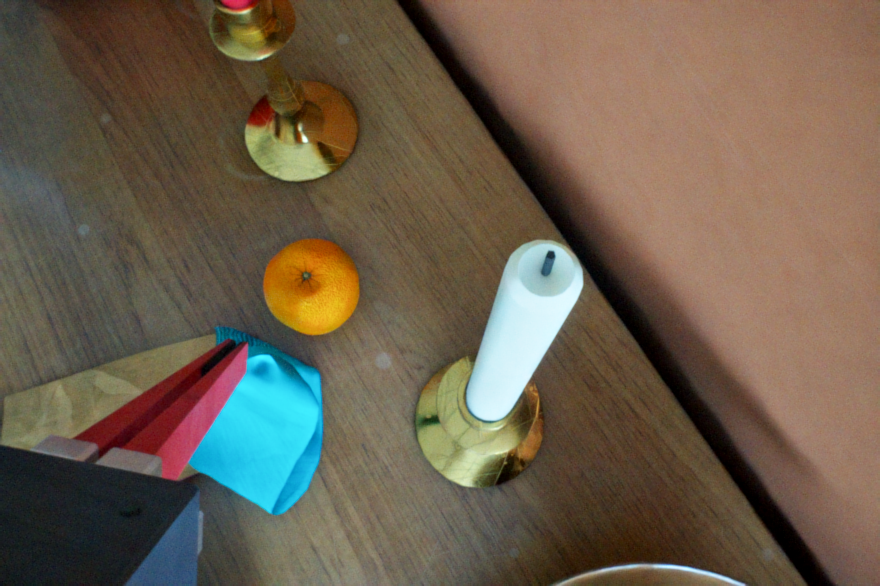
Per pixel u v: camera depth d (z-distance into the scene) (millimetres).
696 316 383
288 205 474
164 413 242
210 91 501
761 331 327
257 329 450
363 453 426
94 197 480
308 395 348
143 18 520
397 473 422
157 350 439
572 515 412
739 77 245
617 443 423
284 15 369
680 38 264
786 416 350
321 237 467
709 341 385
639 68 301
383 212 470
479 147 482
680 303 393
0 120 499
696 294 368
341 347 445
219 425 400
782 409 350
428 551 409
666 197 341
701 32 251
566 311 110
